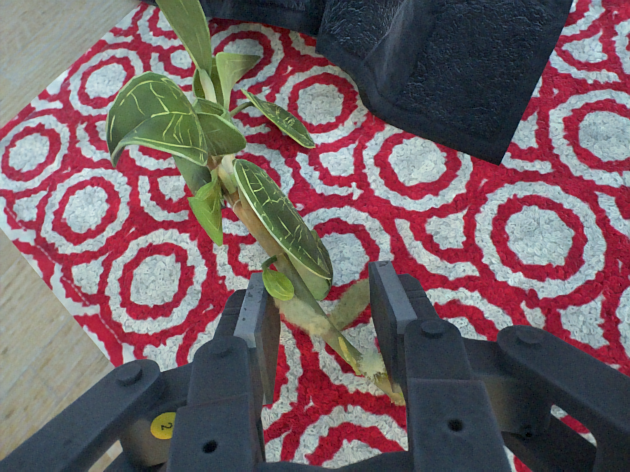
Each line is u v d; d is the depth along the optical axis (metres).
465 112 0.157
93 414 0.073
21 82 0.217
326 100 0.175
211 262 0.156
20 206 0.181
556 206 0.142
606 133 0.149
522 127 0.156
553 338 0.080
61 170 0.184
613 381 0.068
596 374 0.070
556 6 0.165
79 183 0.180
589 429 0.065
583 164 0.146
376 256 0.146
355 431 0.127
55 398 0.151
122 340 0.150
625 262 0.132
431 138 0.158
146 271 0.159
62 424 0.071
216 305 0.149
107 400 0.076
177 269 0.157
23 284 0.171
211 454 0.057
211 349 0.086
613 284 0.130
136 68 0.200
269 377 0.101
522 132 0.155
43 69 0.218
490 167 0.152
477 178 0.151
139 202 0.171
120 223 0.169
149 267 0.159
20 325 0.164
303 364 0.137
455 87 0.161
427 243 0.145
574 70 0.161
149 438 0.081
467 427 0.057
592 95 0.156
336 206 0.156
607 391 0.066
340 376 0.134
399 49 0.164
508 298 0.134
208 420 0.063
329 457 0.126
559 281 0.133
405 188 0.154
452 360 0.077
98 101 0.196
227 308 0.116
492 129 0.153
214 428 0.061
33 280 0.171
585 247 0.136
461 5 0.167
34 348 0.159
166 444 0.083
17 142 0.195
